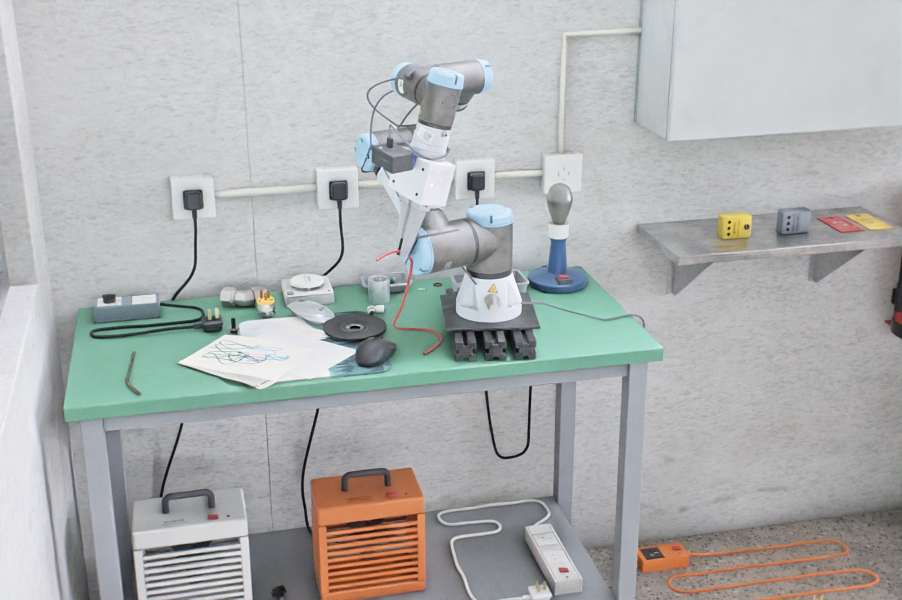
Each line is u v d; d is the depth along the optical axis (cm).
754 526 314.2
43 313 233.8
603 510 301.9
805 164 281.0
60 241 248.2
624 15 258.8
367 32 247.6
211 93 244.8
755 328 293.5
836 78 253.2
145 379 217.7
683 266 276.7
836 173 283.7
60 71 236.9
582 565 263.3
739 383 298.0
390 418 279.5
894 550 304.8
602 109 265.0
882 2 249.6
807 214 267.3
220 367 222.0
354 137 254.6
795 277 291.0
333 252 262.3
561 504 287.7
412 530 248.3
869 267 294.7
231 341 232.8
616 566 249.8
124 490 260.9
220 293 259.8
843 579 293.0
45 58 235.5
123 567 267.2
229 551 240.7
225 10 239.8
